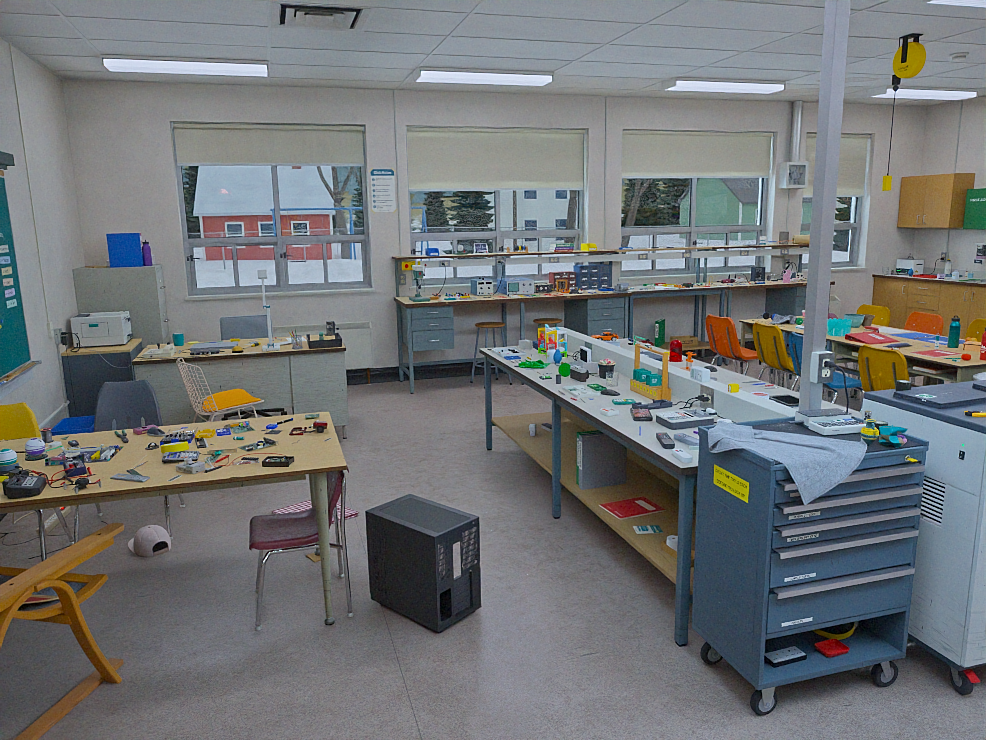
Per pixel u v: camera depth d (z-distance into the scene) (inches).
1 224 187.39
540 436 197.32
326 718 101.40
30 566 148.38
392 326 307.99
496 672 110.97
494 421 212.70
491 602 131.21
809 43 224.36
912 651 114.33
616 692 105.80
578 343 198.40
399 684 108.53
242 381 218.53
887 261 374.20
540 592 134.39
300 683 109.19
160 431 134.68
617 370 176.87
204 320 286.51
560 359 187.16
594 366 174.92
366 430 240.14
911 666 110.57
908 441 99.25
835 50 104.72
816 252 110.84
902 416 107.12
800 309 338.58
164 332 270.14
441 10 181.66
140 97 266.32
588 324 305.31
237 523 167.73
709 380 143.74
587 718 100.43
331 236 299.21
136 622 126.76
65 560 99.13
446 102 297.39
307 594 135.21
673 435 125.56
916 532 98.38
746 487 96.18
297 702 104.89
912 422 105.50
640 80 280.52
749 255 339.33
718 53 235.89
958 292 328.26
